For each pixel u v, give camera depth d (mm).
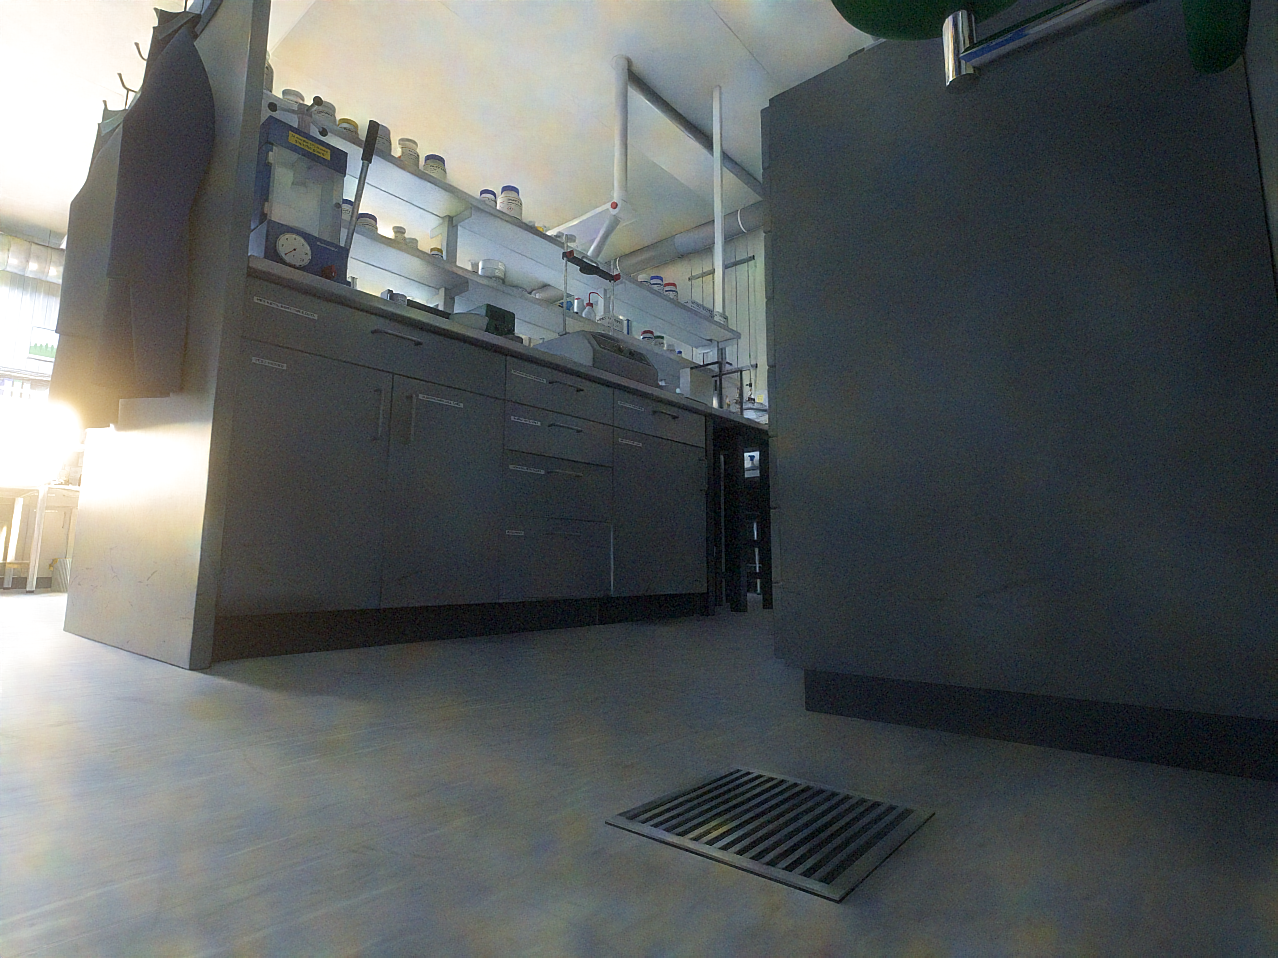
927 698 864
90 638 1851
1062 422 797
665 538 2594
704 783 631
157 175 1546
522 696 1068
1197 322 726
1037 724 783
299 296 1584
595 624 2350
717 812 557
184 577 1397
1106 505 760
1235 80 727
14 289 6268
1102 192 797
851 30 3907
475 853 485
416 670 1329
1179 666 704
